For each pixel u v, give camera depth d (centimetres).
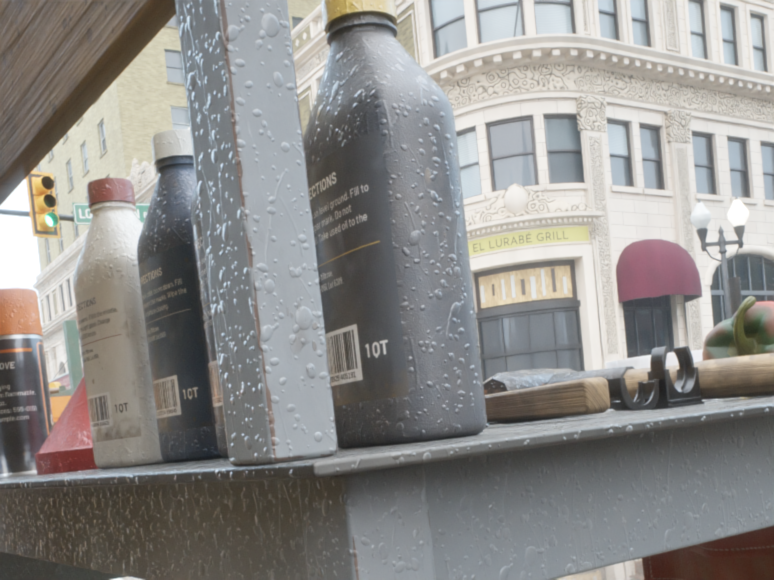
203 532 52.3
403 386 45.7
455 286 46.1
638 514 48.3
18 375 103.6
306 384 36.9
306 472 34.0
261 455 36.8
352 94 46.3
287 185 36.7
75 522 71.8
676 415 44.2
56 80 52.7
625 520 47.8
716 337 77.8
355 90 46.2
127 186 78.2
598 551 46.7
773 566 98.6
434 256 45.6
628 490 47.9
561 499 45.4
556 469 45.3
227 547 49.9
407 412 45.7
